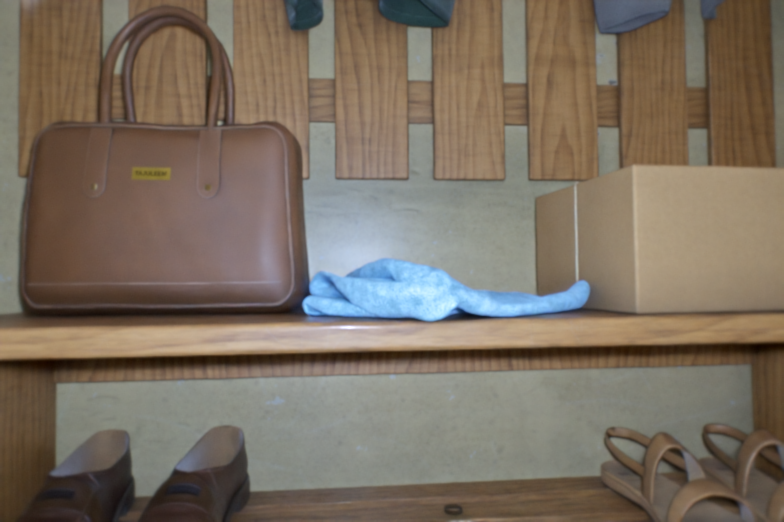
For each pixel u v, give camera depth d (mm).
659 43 817
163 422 753
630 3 742
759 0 834
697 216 542
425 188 798
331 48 792
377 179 776
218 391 761
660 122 813
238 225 584
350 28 775
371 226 789
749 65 829
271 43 764
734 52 828
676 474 776
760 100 829
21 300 741
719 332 504
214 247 579
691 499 575
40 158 598
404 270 513
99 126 602
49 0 738
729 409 830
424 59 804
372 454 778
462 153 784
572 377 809
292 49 766
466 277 799
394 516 649
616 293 562
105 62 615
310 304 545
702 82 843
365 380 781
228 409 762
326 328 471
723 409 829
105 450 720
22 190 746
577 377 809
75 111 737
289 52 766
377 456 779
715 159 819
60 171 591
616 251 561
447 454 788
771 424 776
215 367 733
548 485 740
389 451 780
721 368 831
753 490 673
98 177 583
